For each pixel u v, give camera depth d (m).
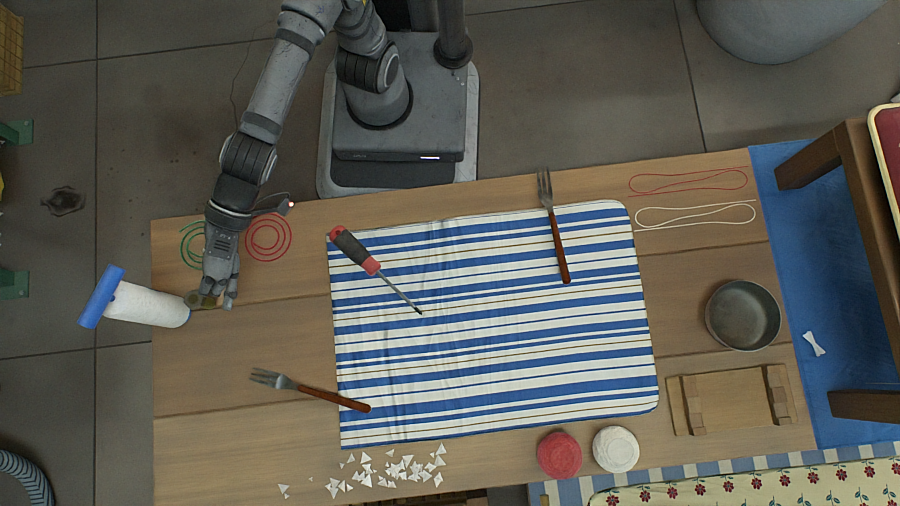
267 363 0.969
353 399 0.952
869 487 1.183
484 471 0.927
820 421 0.927
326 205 1.020
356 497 0.924
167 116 1.844
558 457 0.876
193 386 0.965
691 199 1.004
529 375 0.951
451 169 1.523
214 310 0.989
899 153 0.747
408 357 0.962
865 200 0.794
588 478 1.204
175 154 1.818
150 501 1.620
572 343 0.959
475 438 0.937
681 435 0.922
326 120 1.587
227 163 0.809
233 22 1.902
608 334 0.960
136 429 1.659
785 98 1.799
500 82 1.836
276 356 0.971
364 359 0.964
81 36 1.908
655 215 1.000
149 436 1.654
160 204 1.788
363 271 0.993
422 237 1.001
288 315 0.984
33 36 1.912
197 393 0.963
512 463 0.928
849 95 1.795
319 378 0.962
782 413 0.910
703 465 1.202
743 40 1.711
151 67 1.879
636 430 0.932
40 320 1.728
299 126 1.825
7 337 1.721
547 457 0.876
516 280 0.983
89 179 1.810
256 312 0.986
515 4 1.887
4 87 1.824
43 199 1.801
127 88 1.867
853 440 0.920
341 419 0.946
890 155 0.755
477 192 1.017
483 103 1.823
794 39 1.621
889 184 0.753
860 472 1.190
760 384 0.933
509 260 0.990
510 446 0.933
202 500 0.930
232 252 0.858
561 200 1.010
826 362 0.944
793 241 0.984
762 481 1.192
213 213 0.827
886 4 1.851
